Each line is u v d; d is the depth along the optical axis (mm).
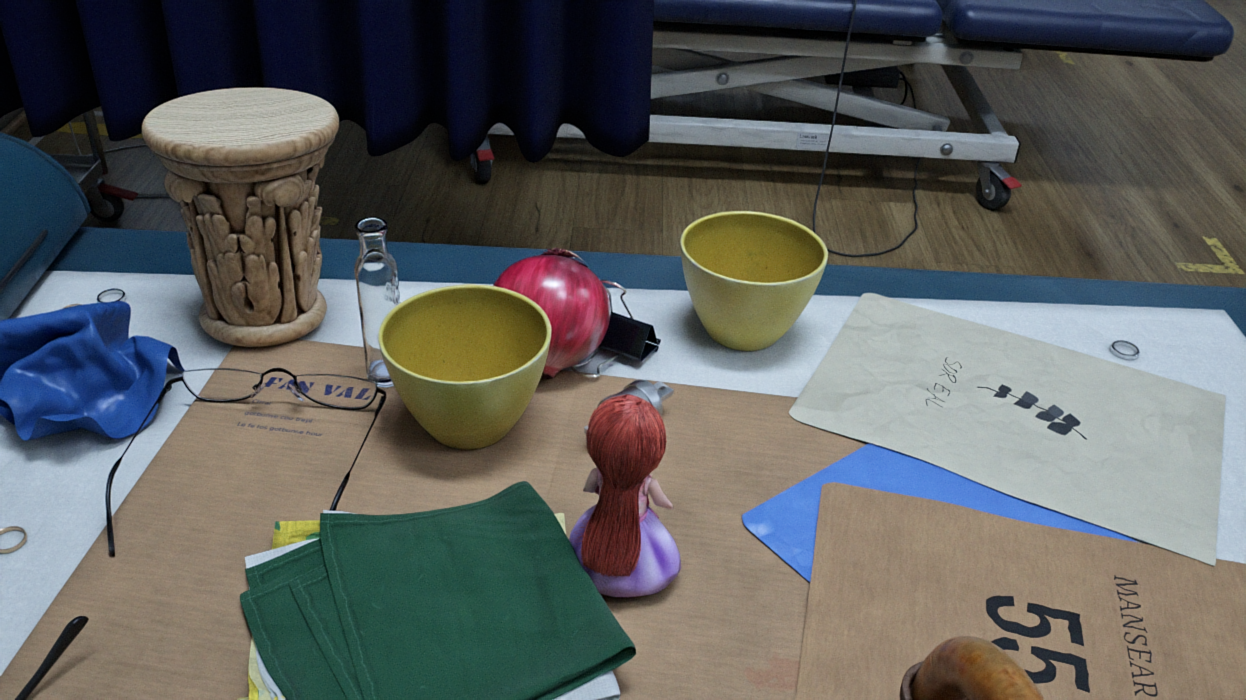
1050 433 707
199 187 676
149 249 850
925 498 644
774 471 661
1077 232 2424
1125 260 2334
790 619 568
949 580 591
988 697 380
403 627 537
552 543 577
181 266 831
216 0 1548
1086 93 3100
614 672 536
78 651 529
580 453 666
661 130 2422
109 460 648
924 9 2188
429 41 1635
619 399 522
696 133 2424
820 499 639
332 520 582
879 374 750
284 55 1539
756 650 551
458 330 693
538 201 2423
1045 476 671
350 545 577
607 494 542
